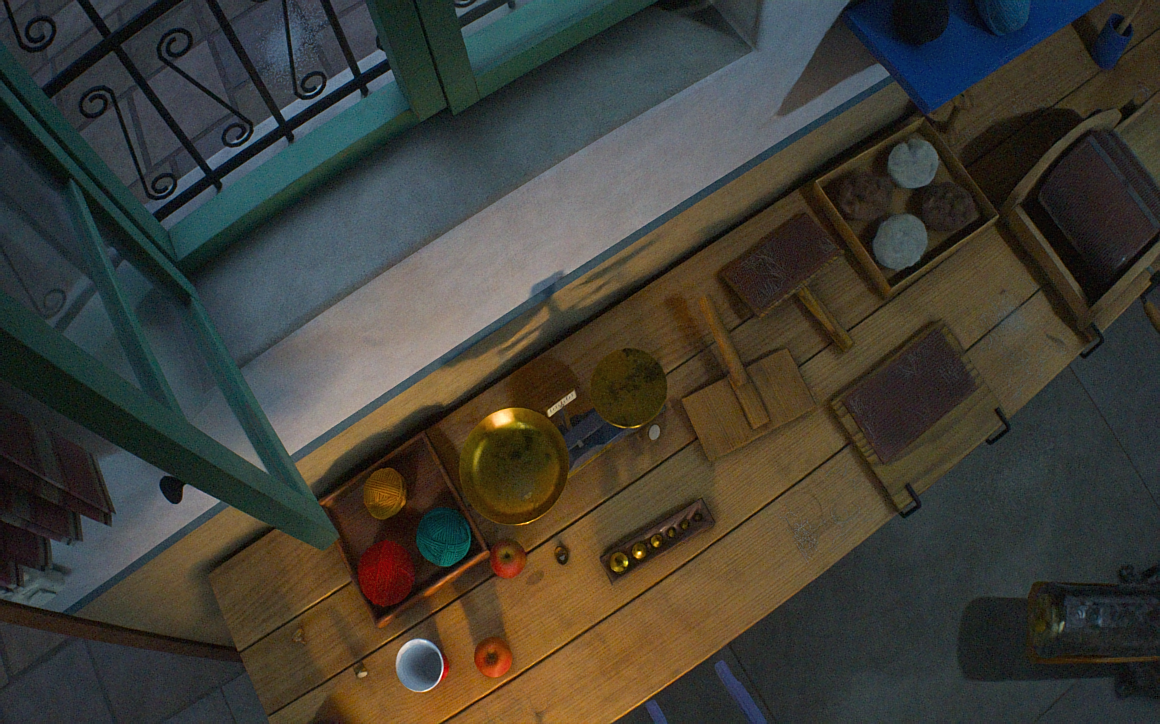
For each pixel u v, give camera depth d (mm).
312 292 1082
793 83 1302
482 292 1274
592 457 1418
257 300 1085
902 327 1499
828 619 2069
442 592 1402
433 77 1054
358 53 2811
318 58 2824
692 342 1520
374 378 1287
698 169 1358
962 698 1961
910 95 1151
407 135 1154
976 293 1509
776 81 1266
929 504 2145
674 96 1150
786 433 1450
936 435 1403
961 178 1574
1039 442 2170
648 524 1416
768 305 1490
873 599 2075
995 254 1534
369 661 1369
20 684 2132
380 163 1142
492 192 1111
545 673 1344
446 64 1050
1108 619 1610
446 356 1371
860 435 1416
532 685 1339
